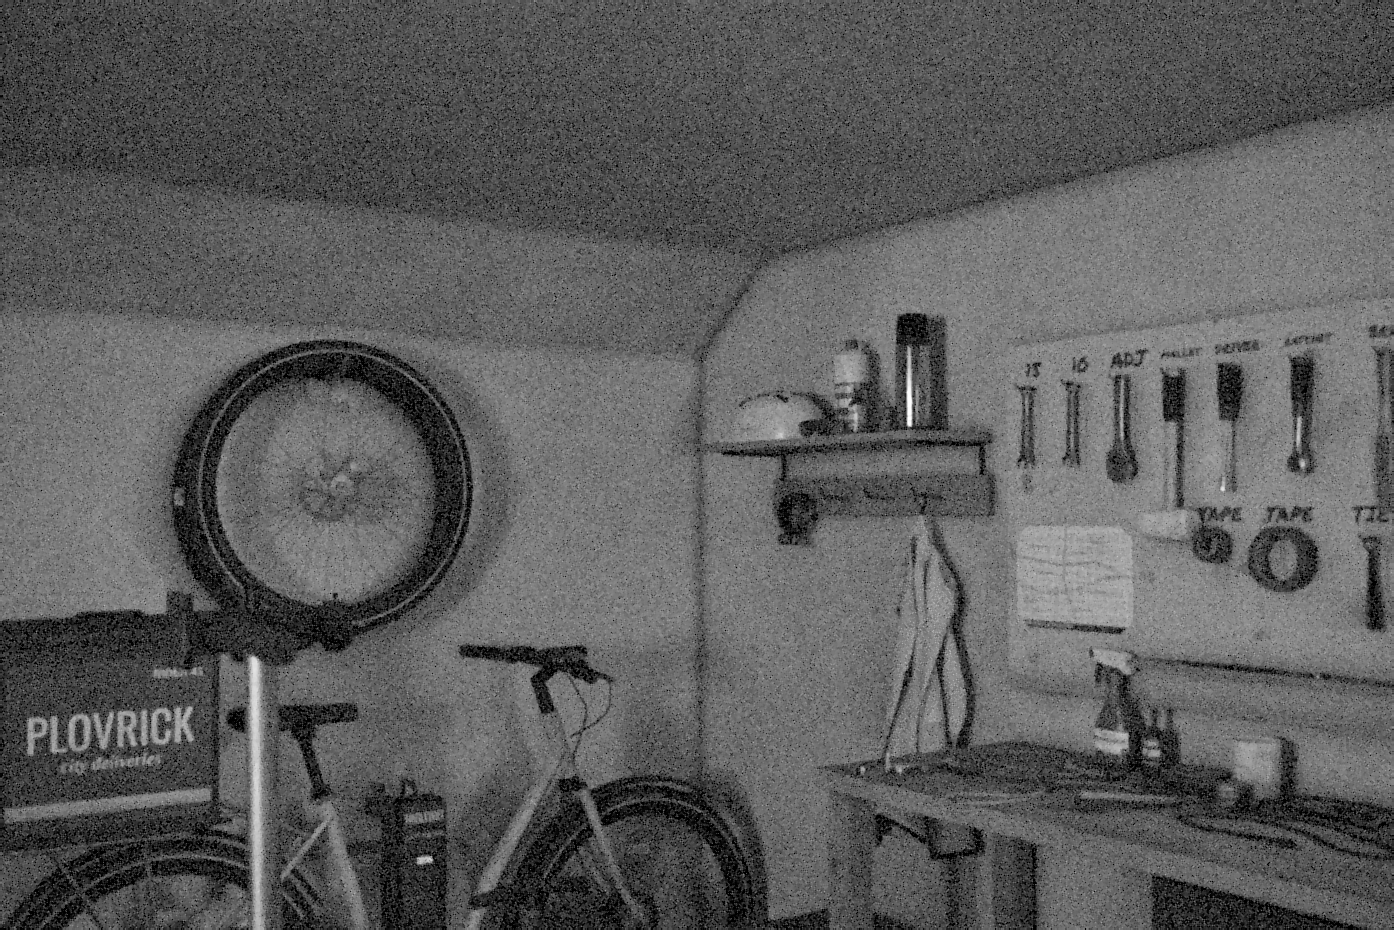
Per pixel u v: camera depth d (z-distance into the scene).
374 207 3.074
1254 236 2.482
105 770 2.523
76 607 3.016
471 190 2.924
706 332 3.876
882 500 3.276
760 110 2.341
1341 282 2.341
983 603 3.024
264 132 2.469
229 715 2.871
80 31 1.941
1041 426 2.853
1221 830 2.090
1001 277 2.996
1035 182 2.852
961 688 2.986
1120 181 2.734
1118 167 2.725
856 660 3.372
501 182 2.854
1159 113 2.352
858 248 3.393
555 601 3.677
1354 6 1.844
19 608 2.952
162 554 3.121
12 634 2.464
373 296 3.314
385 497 3.256
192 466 3.013
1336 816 2.185
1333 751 2.338
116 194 2.823
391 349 3.440
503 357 3.611
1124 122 2.407
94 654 2.519
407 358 3.463
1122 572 2.673
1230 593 2.475
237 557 3.074
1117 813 2.229
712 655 3.885
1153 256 2.665
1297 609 2.365
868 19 1.904
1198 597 2.531
